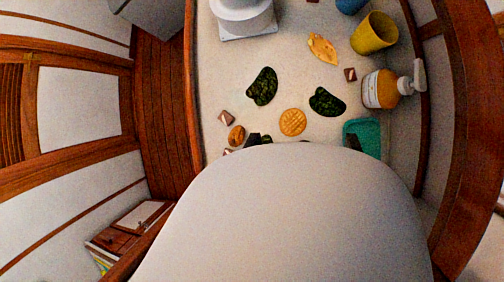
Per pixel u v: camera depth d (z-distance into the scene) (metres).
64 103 0.568
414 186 0.237
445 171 0.164
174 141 1.298
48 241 0.321
